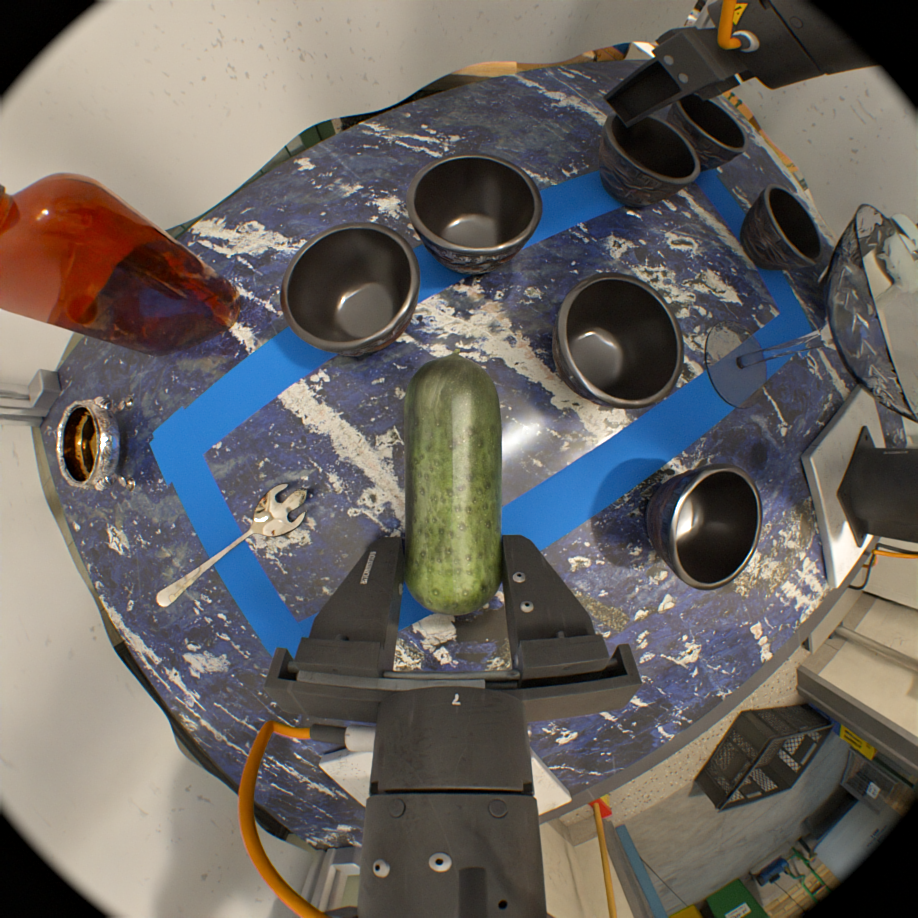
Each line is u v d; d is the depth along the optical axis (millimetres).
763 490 237
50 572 197
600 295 194
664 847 1025
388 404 233
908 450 158
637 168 177
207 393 231
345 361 232
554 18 168
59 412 229
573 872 700
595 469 235
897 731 356
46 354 207
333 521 234
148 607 233
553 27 180
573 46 211
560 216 232
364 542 234
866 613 893
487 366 233
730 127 183
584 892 621
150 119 117
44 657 148
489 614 236
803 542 238
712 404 235
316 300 205
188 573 233
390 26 144
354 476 233
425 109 230
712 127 198
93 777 117
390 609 160
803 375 236
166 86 103
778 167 233
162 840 128
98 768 128
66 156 95
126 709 198
